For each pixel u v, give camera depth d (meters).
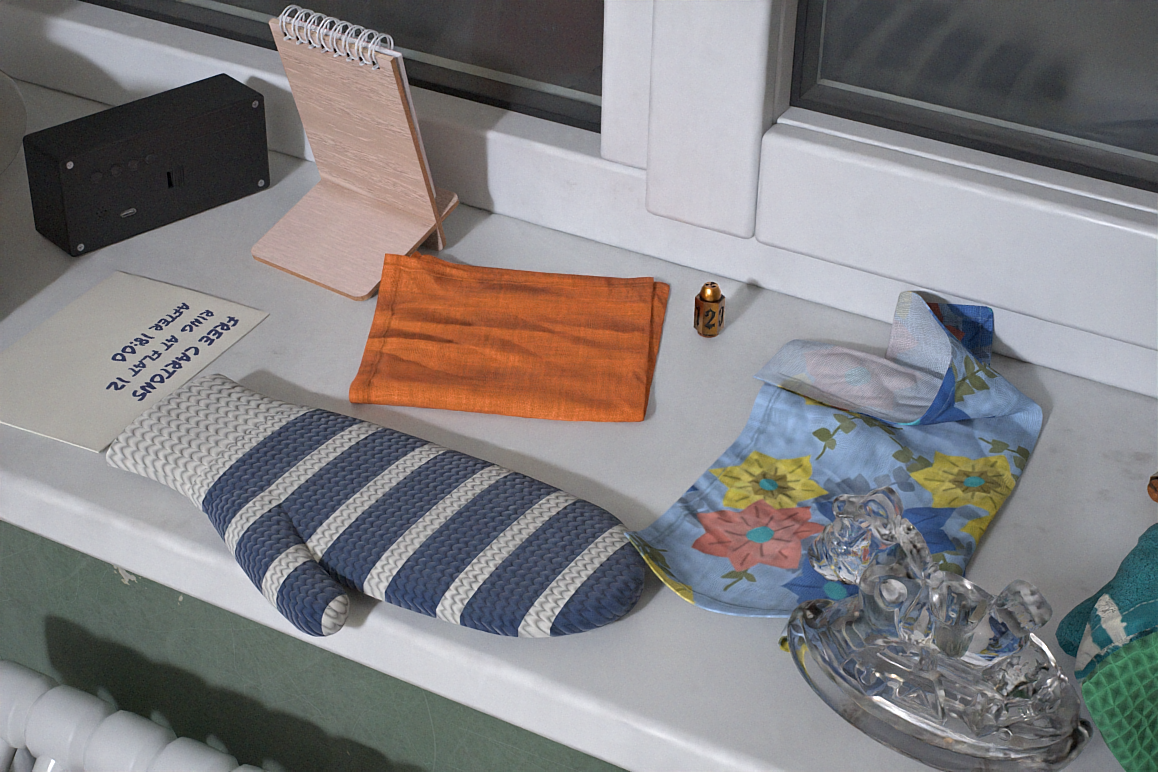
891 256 0.968
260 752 1.318
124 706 1.371
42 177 1.048
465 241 1.083
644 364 0.971
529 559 0.816
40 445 0.915
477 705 0.807
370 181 1.065
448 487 0.856
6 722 1.204
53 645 1.379
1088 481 0.903
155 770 1.160
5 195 1.121
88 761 1.179
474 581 0.805
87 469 0.900
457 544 0.822
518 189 1.091
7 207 1.109
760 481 0.897
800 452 0.913
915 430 0.929
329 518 0.839
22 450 0.912
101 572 1.310
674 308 1.026
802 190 0.975
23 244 1.074
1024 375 0.977
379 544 0.824
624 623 0.815
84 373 0.963
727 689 0.782
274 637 1.251
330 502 0.847
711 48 0.962
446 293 1.027
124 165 1.056
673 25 0.967
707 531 0.865
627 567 0.815
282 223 1.074
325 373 0.970
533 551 0.820
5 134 1.112
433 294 1.025
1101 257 0.913
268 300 1.028
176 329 0.999
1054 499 0.891
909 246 0.960
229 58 1.160
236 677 1.291
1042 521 0.877
